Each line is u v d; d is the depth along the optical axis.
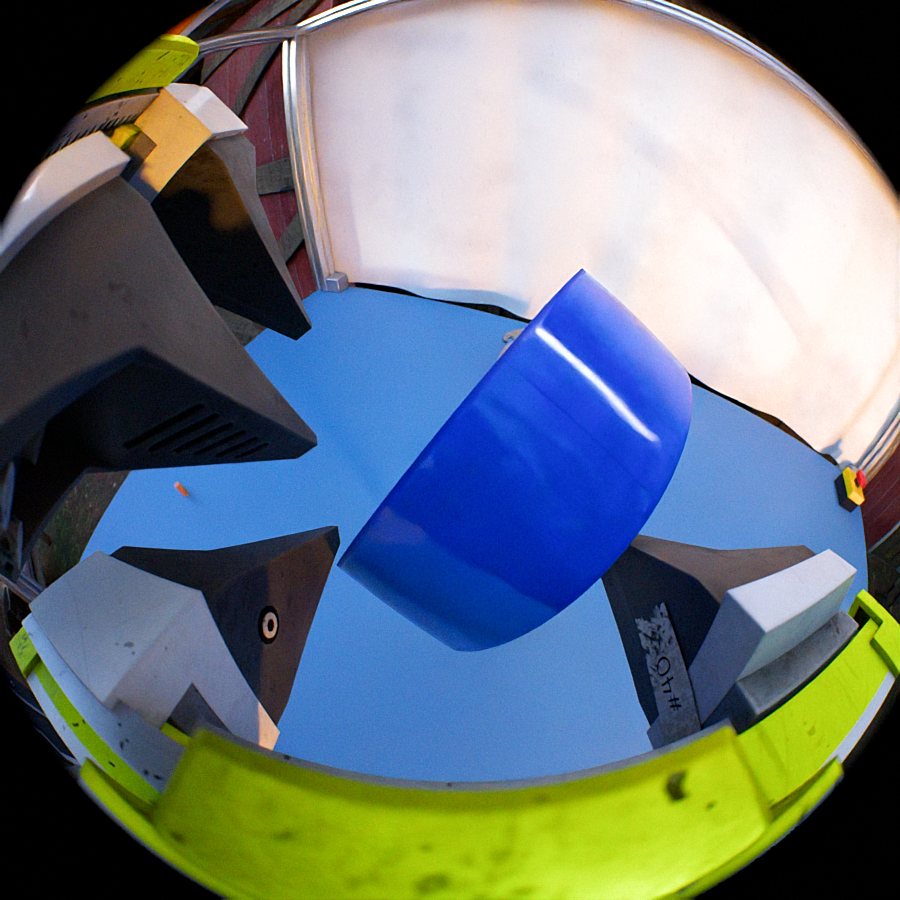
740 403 0.913
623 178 0.358
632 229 0.410
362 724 0.245
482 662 0.290
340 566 0.094
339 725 0.242
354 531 0.375
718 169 0.257
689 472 0.420
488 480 0.065
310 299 0.707
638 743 0.217
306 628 0.071
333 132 0.437
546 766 0.216
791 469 0.417
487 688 0.273
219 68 0.338
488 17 0.168
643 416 0.068
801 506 0.369
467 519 0.067
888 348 0.174
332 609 0.319
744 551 0.051
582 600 0.325
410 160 0.468
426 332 0.604
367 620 0.314
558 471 0.065
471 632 0.080
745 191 0.257
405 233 0.602
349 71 0.308
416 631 0.309
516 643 0.301
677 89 0.176
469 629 0.079
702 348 0.506
